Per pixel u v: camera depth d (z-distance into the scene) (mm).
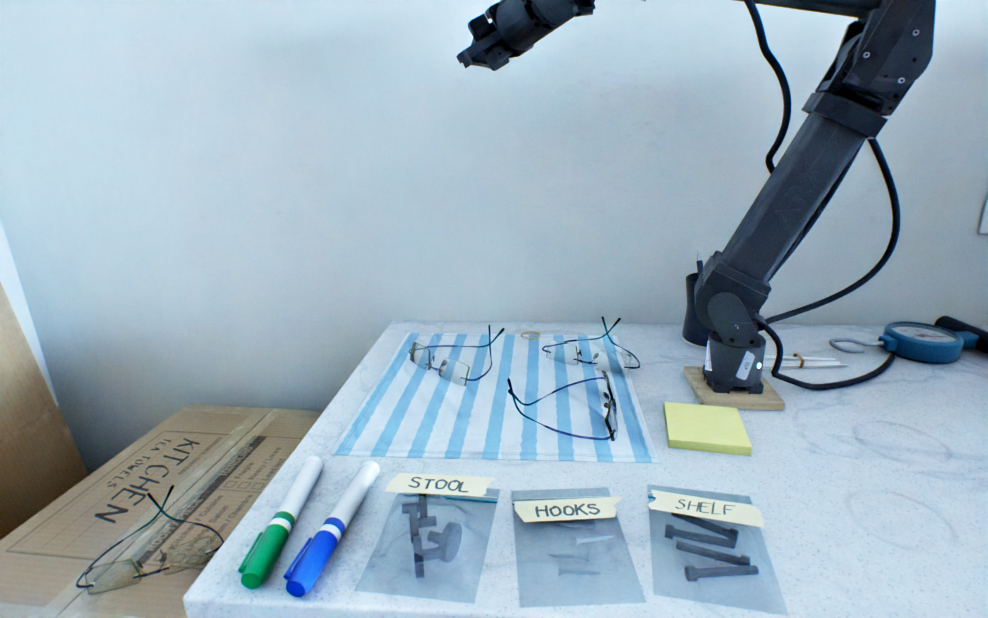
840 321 839
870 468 495
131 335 936
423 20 746
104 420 997
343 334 907
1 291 842
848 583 374
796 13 712
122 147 833
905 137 750
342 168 819
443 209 828
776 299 835
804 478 483
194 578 563
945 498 455
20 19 784
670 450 527
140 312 921
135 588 552
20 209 877
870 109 492
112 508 668
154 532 628
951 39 708
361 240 852
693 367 676
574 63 750
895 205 579
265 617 371
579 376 681
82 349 952
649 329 831
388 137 799
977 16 698
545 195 810
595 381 667
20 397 852
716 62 737
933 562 390
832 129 506
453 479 439
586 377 678
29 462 854
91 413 994
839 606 357
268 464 750
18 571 576
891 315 830
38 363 953
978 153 749
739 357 594
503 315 875
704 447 523
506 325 857
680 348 760
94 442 1014
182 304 910
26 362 868
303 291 887
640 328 835
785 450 524
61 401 990
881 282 815
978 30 703
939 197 771
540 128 780
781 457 514
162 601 537
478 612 357
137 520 648
